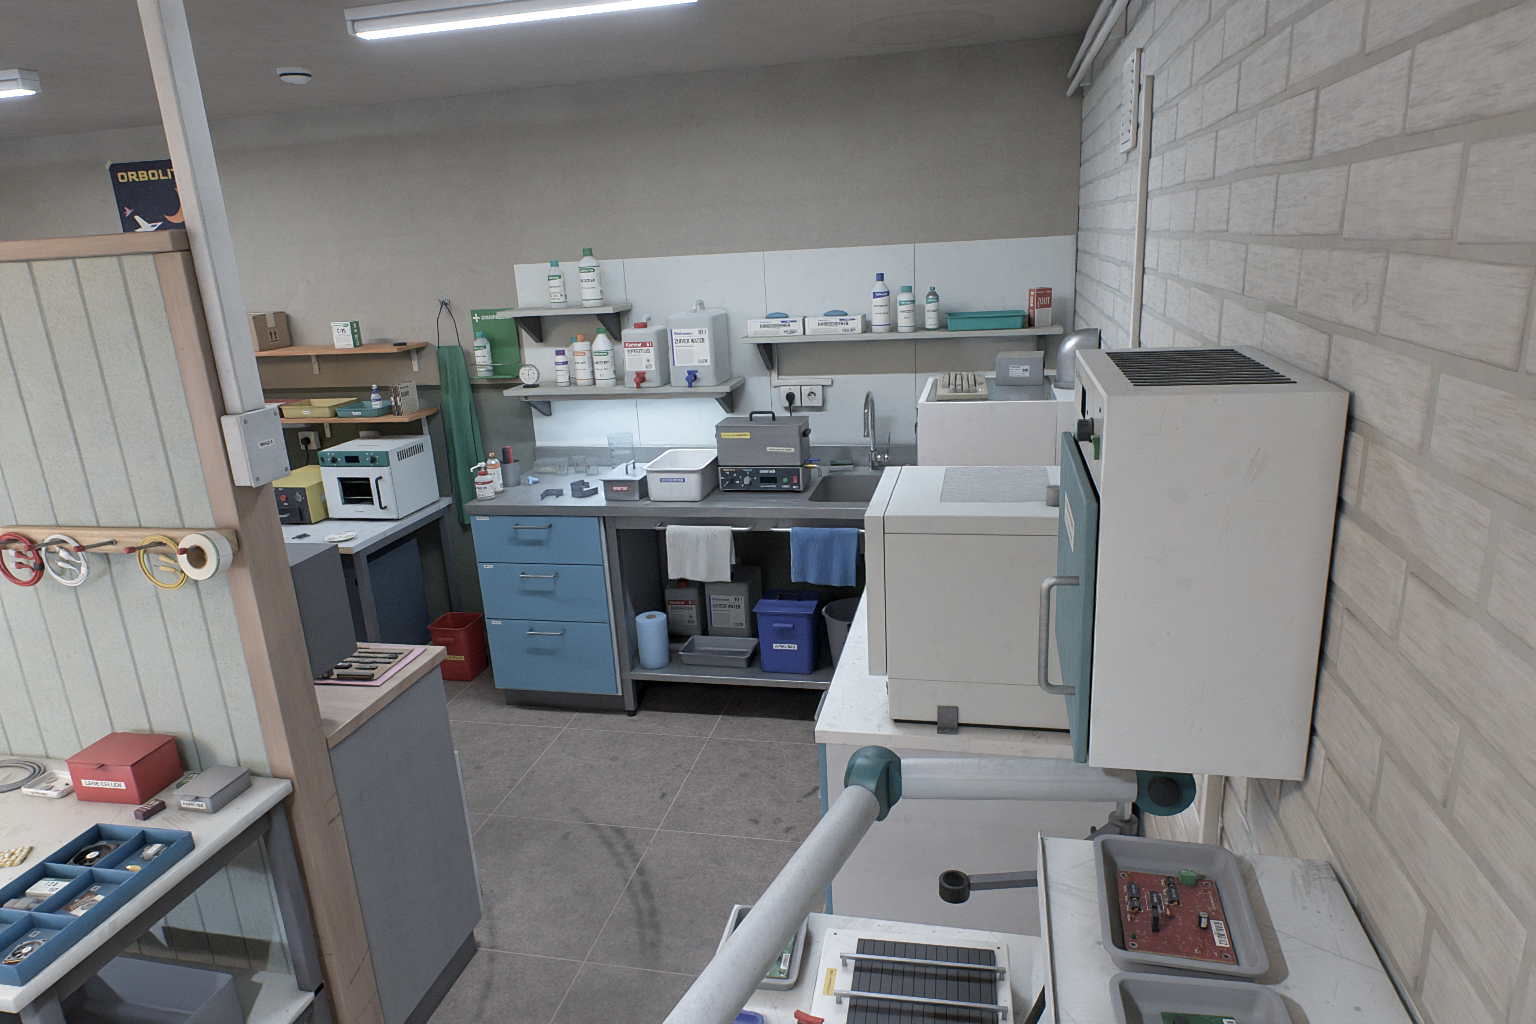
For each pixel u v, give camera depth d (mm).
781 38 3150
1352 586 821
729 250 3858
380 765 2182
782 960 1410
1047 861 877
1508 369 581
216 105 3831
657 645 3802
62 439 1794
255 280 4373
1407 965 704
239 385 1704
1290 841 990
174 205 4353
